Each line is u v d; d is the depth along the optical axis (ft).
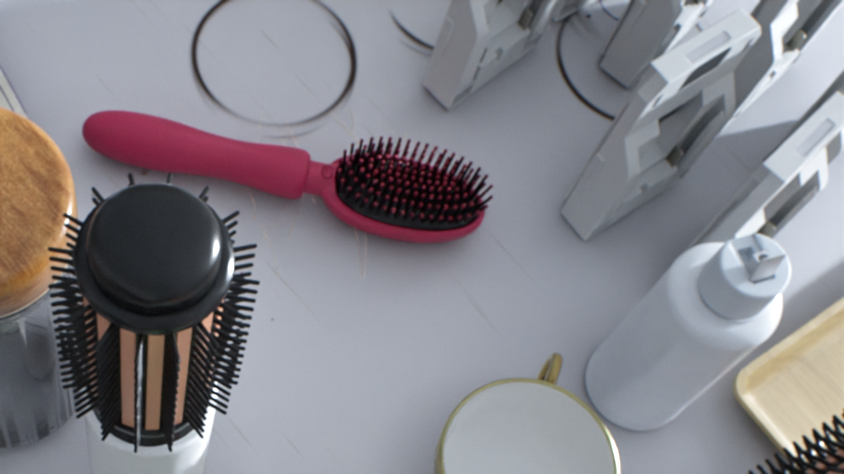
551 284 2.318
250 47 2.446
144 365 1.400
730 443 2.236
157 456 1.666
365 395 2.222
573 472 2.135
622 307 2.311
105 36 2.434
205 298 1.304
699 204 2.394
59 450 2.154
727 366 1.954
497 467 2.169
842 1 2.296
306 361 2.236
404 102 2.427
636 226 2.369
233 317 1.427
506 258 2.329
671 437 2.232
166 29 2.448
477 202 2.220
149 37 2.439
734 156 2.434
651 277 2.335
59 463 2.146
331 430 2.197
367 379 2.232
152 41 2.437
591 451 2.082
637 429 2.214
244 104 2.403
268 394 2.211
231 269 1.320
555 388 2.047
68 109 2.375
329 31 2.470
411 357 2.252
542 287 2.314
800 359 2.290
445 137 2.407
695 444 2.231
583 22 2.515
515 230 2.350
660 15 2.267
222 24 2.460
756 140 2.449
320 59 2.447
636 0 2.279
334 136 2.392
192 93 2.404
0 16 2.434
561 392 2.051
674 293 1.893
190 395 1.511
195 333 1.345
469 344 2.267
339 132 2.396
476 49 2.248
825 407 2.265
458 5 2.192
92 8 2.453
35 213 1.599
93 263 1.277
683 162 2.309
